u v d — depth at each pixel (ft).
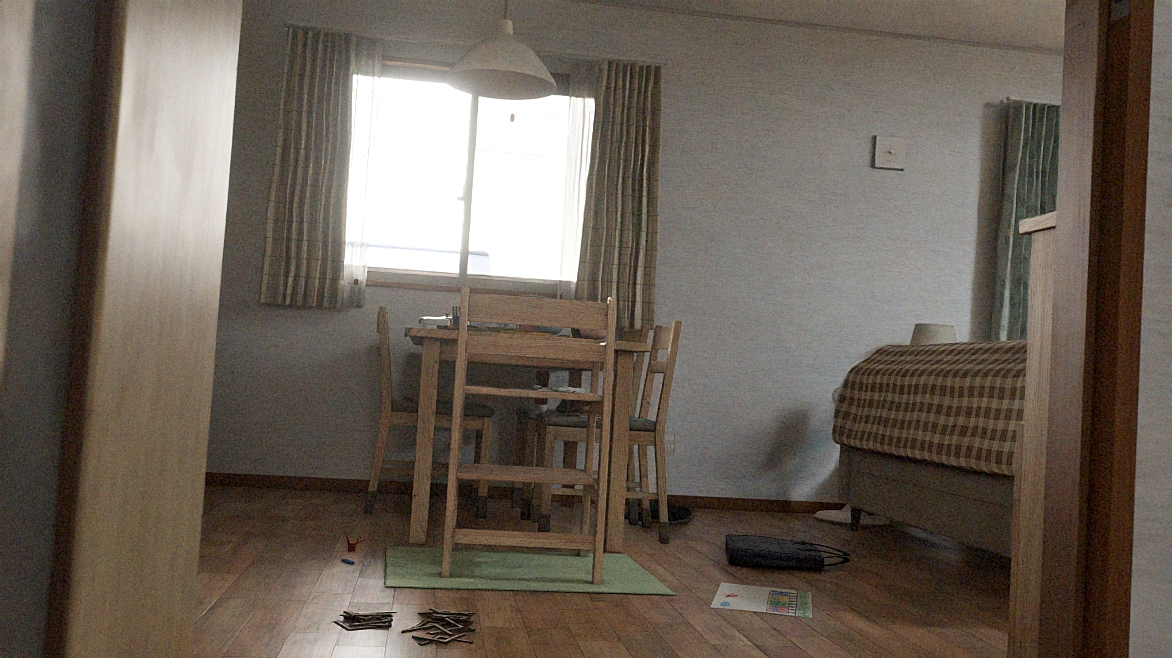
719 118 17.220
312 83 16.018
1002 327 17.234
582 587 9.846
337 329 16.263
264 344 16.106
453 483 10.001
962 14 16.647
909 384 13.102
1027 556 5.260
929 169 17.685
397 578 9.726
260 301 15.745
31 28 1.477
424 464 11.795
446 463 15.465
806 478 17.198
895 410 13.329
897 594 10.602
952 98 17.788
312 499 15.065
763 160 17.296
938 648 8.400
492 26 16.765
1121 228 3.632
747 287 17.180
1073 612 3.689
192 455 2.940
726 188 17.193
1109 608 3.570
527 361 12.058
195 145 2.676
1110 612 3.570
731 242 17.171
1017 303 17.327
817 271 17.352
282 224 15.872
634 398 14.567
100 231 1.934
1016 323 17.294
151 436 2.410
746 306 17.166
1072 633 3.686
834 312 17.366
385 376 14.060
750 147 17.273
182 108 2.492
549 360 12.093
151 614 2.550
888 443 13.286
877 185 17.549
